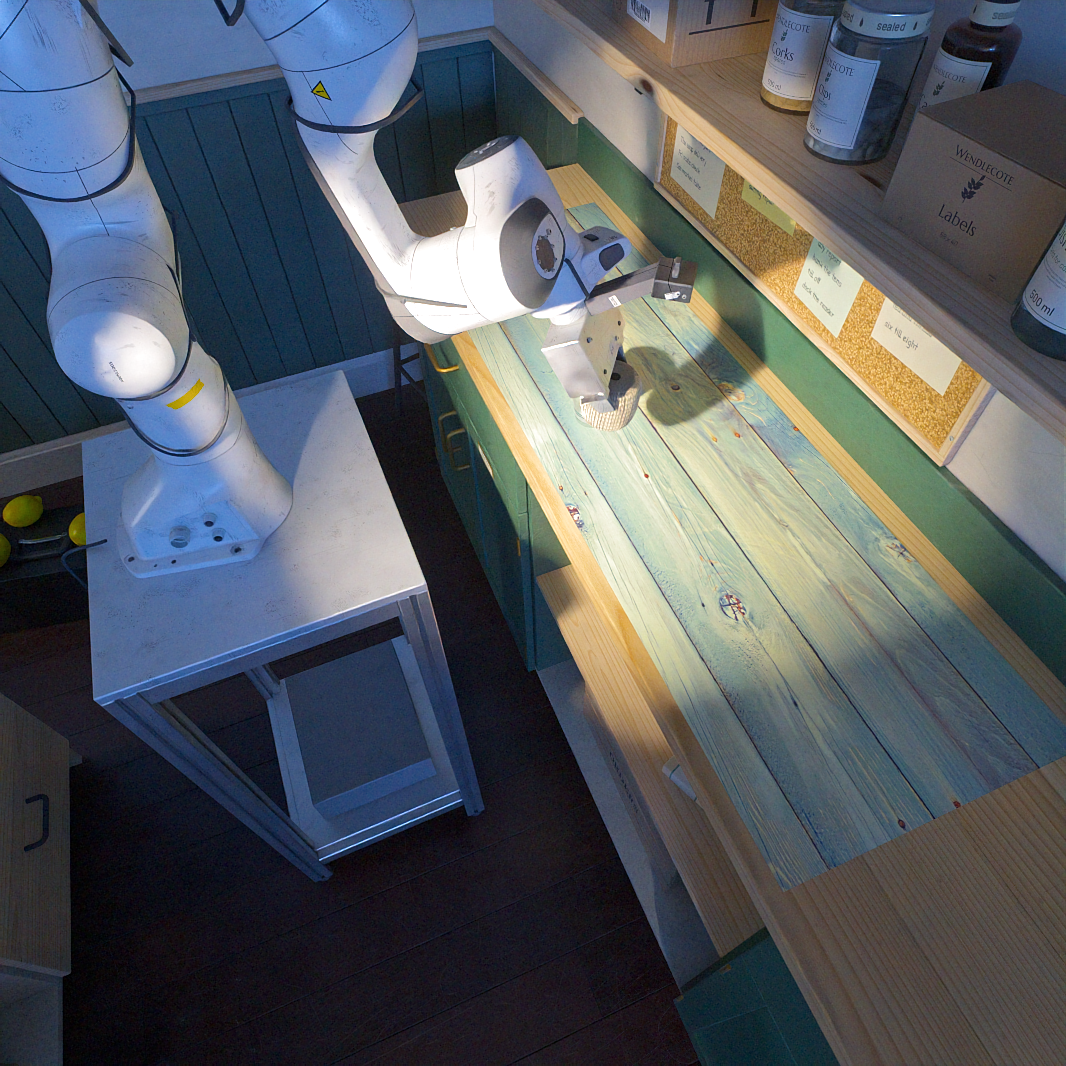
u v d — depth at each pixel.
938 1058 0.615
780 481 1.008
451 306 0.699
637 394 0.904
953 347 0.563
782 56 0.736
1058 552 0.785
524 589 1.451
